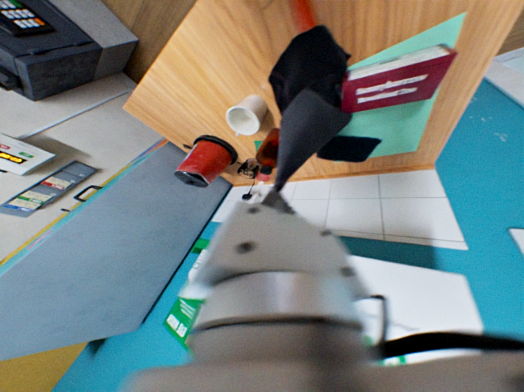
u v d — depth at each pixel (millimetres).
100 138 1049
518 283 251
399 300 211
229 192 911
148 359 461
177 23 808
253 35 259
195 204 728
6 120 774
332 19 223
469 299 184
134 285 531
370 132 380
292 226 94
